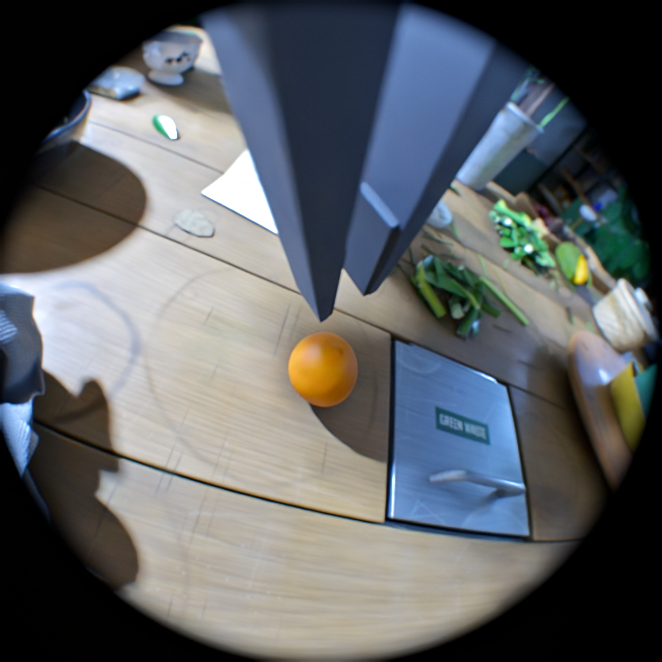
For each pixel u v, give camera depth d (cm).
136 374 17.8
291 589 15.0
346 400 23.2
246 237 28.3
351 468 20.4
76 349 17.0
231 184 31.4
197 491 15.9
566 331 49.7
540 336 43.6
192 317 21.6
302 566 15.9
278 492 17.7
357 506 19.1
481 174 66.2
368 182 5.9
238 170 33.3
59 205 21.5
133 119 31.4
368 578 16.8
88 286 19.3
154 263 22.6
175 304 21.5
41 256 18.8
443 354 31.2
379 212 5.8
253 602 13.9
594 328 58.6
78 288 18.9
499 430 28.7
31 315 13.7
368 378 25.3
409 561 18.3
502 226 57.8
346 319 28.0
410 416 25.1
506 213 60.3
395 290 33.6
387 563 17.8
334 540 17.4
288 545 16.3
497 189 83.5
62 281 18.6
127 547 13.0
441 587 18.1
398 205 5.5
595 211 306.3
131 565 12.6
